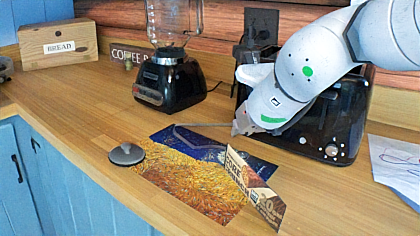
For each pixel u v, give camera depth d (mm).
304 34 252
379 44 183
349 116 429
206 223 399
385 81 591
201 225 396
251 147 584
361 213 360
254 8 823
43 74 1255
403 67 181
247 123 432
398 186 400
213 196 454
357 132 432
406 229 333
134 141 663
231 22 929
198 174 519
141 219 527
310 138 491
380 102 588
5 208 1015
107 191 557
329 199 395
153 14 755
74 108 873
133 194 485
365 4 221
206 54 1022
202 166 542
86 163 601
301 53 252
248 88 516
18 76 1255
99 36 1547
